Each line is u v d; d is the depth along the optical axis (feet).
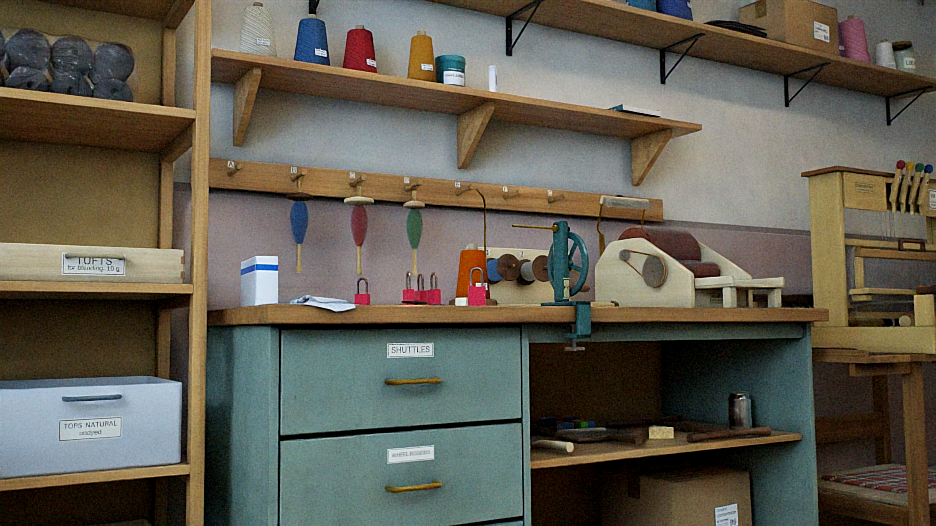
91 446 5.647
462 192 8.566
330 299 6.166
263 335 5.623
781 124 11.433
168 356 7.075
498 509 6.263
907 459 8.683
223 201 7.581
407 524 5.887
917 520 8.571
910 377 8.684
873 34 12.618
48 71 6.383
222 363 6.508
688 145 10.530
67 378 6.755
